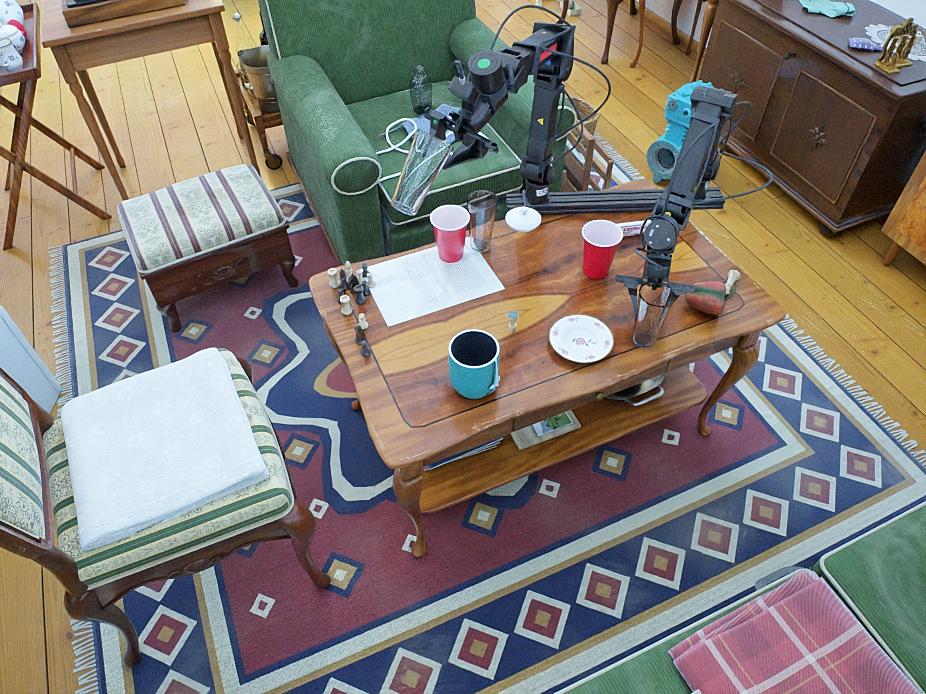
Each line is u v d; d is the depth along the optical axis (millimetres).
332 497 1858
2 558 1757
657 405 1841
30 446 1285
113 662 1576
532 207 1796
